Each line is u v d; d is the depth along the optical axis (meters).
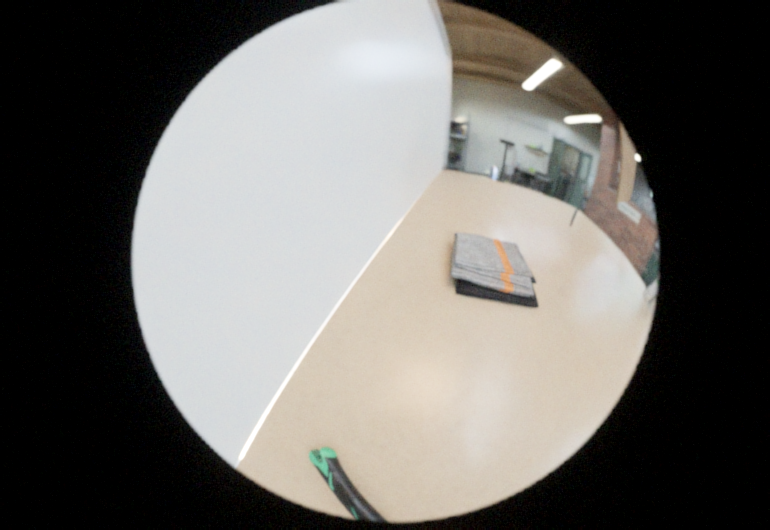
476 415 0.115
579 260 0.317
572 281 0.255
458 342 0.189
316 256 0.172
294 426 0.098
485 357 0.169
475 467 0.064
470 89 2.688
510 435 0.085
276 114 0.074
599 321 0.160
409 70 0.230
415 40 0.185
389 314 0.225
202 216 0.054
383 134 0.235
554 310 0.207
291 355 0.150
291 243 0.135
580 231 0.493
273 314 0.124
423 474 0.068
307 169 0.128
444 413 0.122
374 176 0.251
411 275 0.284
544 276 0.274
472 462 0.071
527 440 0.071
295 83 0.071
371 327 0.208
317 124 0.115
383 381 0.154
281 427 0.092
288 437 0.085
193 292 0.052
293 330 0.152
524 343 0.174
